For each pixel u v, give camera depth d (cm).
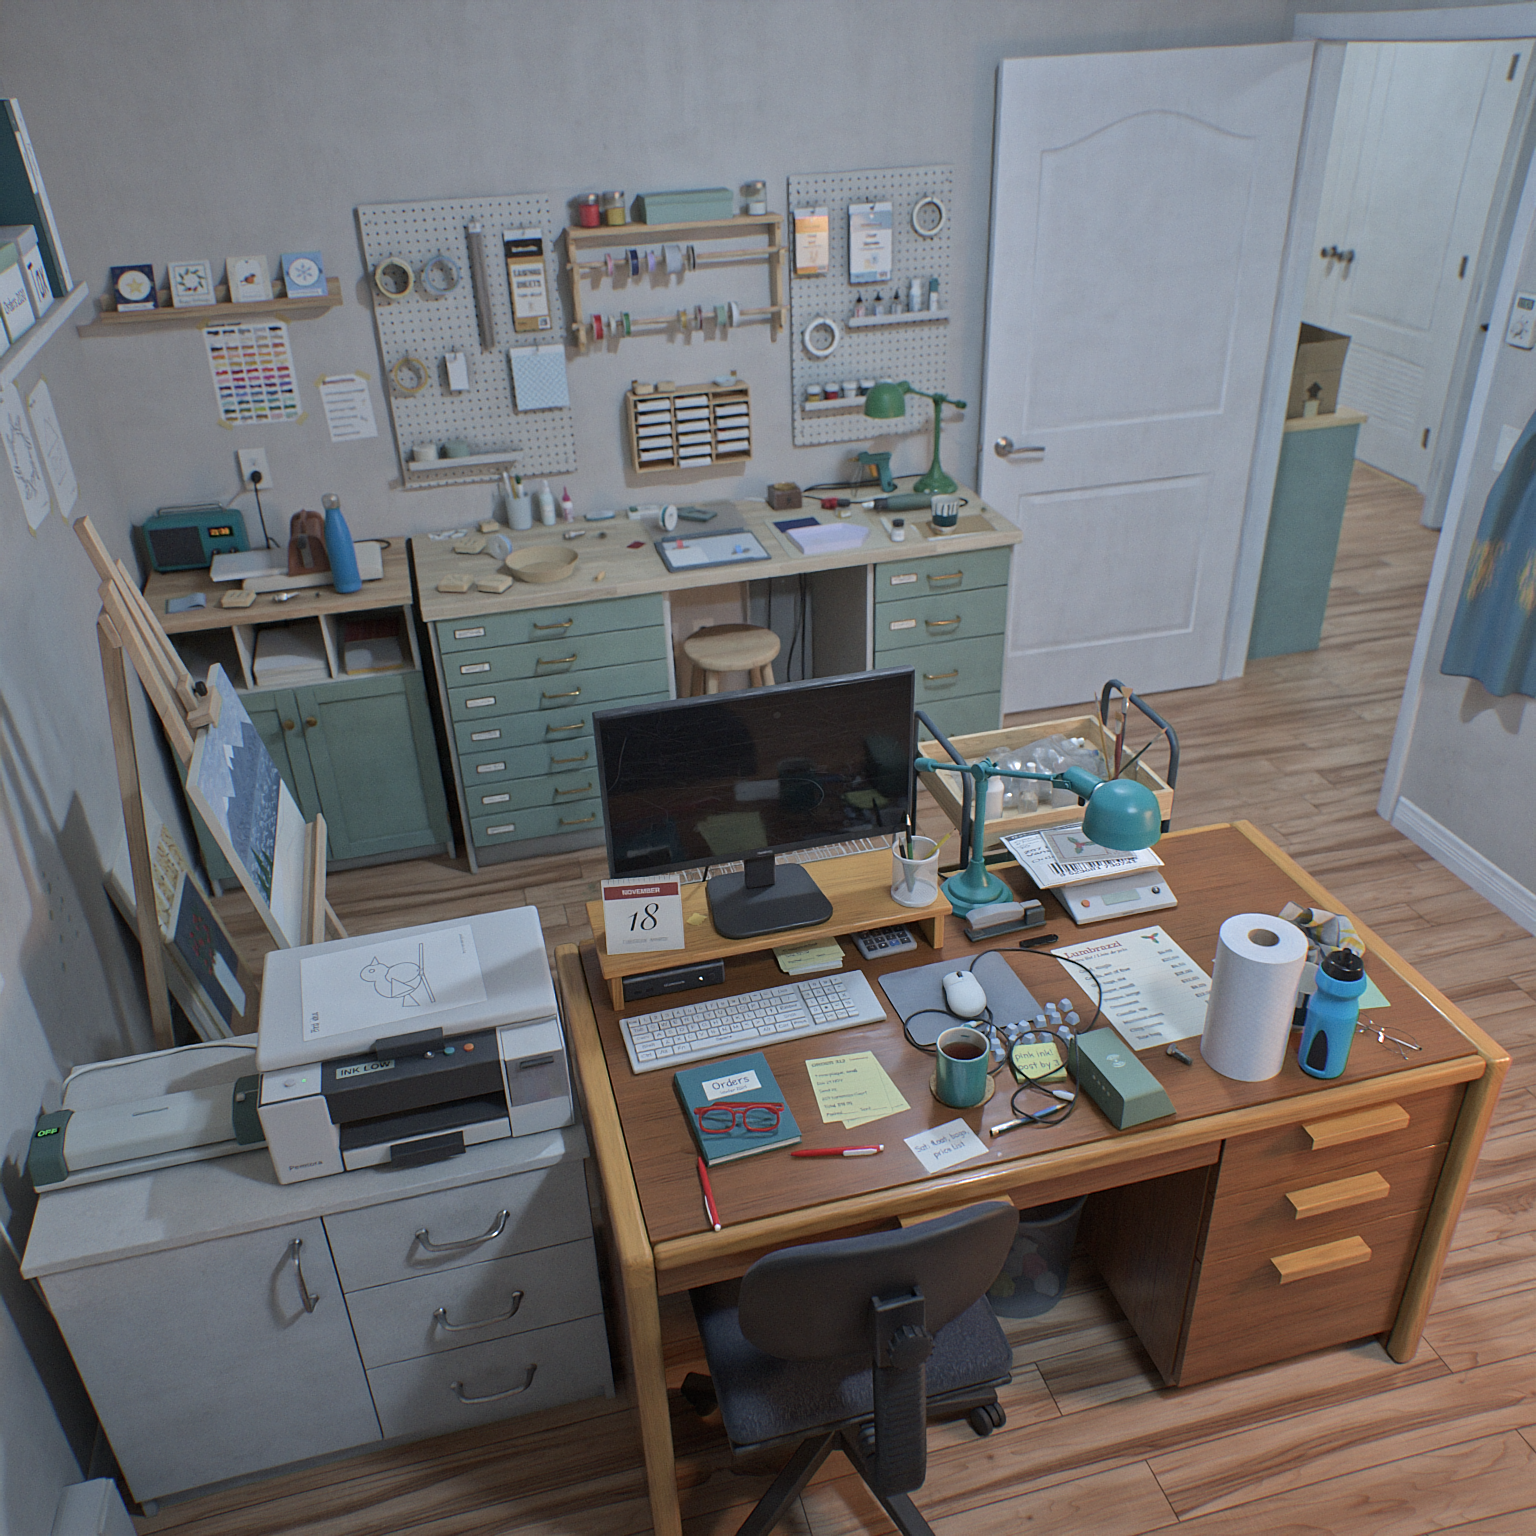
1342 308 693.3
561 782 391.2
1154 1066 213.7
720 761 222.3
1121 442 433.3
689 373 404.3
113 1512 219.0
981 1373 202.8
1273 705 474.1
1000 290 400.8
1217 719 466.8
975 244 407.6
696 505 418.8
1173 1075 211.8
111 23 329.6
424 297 373.7
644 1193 194.9
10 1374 205.1
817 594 440.8
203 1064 234.2
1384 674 491.4
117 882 299.1
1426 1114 218.7
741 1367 203.2
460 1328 221.7
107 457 368.0
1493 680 343.7
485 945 227.3
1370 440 688.5
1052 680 471.7
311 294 362.2
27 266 218.6
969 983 226.3
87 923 279.9
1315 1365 249.9
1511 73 573.2
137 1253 201.2
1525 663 342.7
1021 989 230.4
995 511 403.7
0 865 235.2
